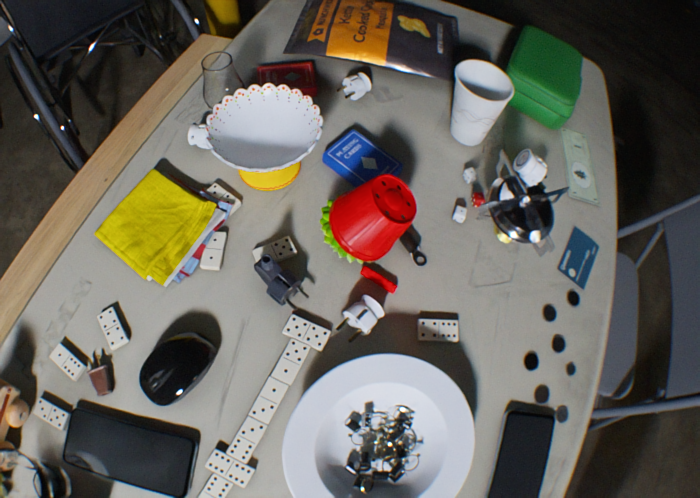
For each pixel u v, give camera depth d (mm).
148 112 1103
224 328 488
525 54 560
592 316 409
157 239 546
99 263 555
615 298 671
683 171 1213
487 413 386
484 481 345
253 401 440
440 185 543
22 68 1134
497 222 437
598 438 836
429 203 532
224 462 399
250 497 383
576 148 539
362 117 622
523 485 323
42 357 495
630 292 666
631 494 684
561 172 523
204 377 461
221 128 554
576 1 1952
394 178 452
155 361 446
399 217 430
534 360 401
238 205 564
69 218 961
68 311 524
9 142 1832
